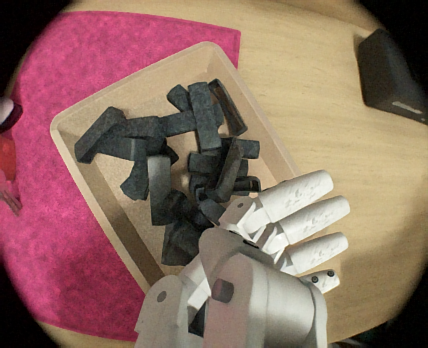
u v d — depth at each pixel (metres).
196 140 0.196
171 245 0.158
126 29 0.196
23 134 0.171
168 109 0.194
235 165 0.161
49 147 0.174
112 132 0.153
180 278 0.070
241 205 0.084
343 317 0.209
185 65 0.189
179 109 0.190
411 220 0.237
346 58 0.243
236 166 0.162
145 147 0.153
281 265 0.096
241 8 0.225
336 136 0.227
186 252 0.146
